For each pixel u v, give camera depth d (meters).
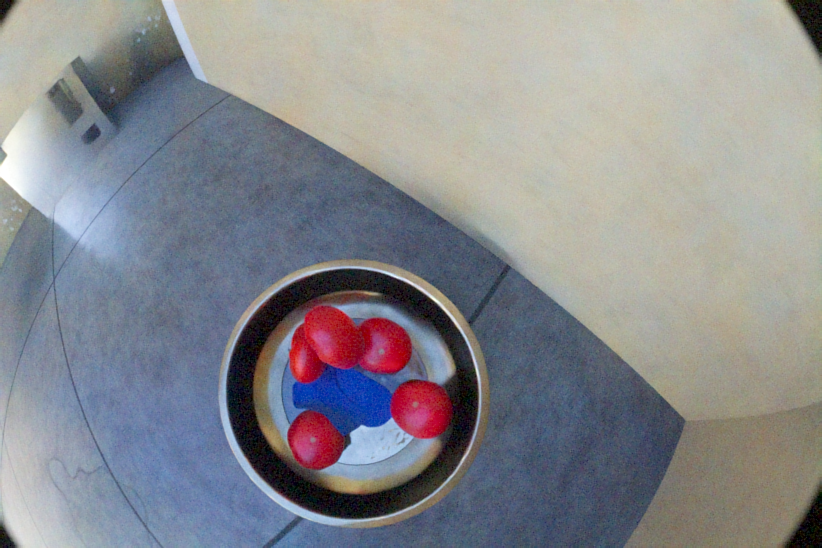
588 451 0.413
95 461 0.309
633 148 0.222
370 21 0.308
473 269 0.567
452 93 0.344
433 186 0.551
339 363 0.365
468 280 0.557
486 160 0.405
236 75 0.699
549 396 0.465
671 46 0.109
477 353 0.405
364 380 0.469
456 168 0.466
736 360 0.222
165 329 0.485
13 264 0.499
